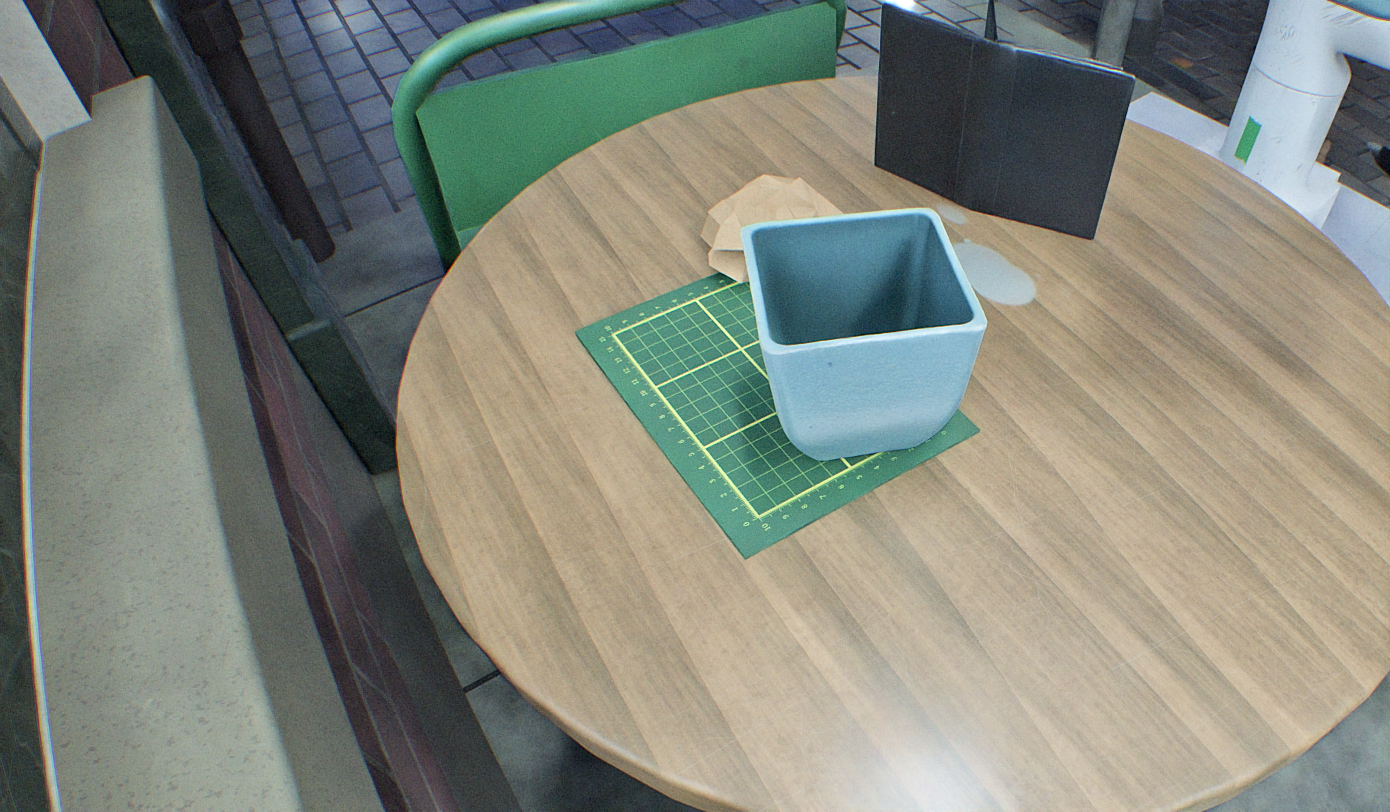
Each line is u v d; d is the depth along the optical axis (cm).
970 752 32.5
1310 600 38.2
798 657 34.0
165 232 41.6
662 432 39.7
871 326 41.0
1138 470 41.6
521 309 44.2
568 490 37.6
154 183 44.2
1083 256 51.4
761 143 55.8
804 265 37.5
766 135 56.5
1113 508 40.1
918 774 31.8
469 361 41.6
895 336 31.8
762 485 38.4
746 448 39.6
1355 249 78.8
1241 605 37.6
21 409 33.0
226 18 103.9
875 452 39.6
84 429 32.6
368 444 117.6
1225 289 51.1
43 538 29.1
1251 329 49.1
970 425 41.8
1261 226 56.0
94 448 32.1
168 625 27.8
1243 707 34.7
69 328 36.3
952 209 52.9
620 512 37.2
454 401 40.0
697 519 37.4
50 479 30.9
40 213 42.0
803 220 35.8
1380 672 36.3
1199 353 47.2
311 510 71.1
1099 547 38.7
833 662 34.1
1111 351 46.5
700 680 33.0
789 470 39.1
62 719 25.1
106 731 25.2
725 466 38.9
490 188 62.0
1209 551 39.2
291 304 96.5
